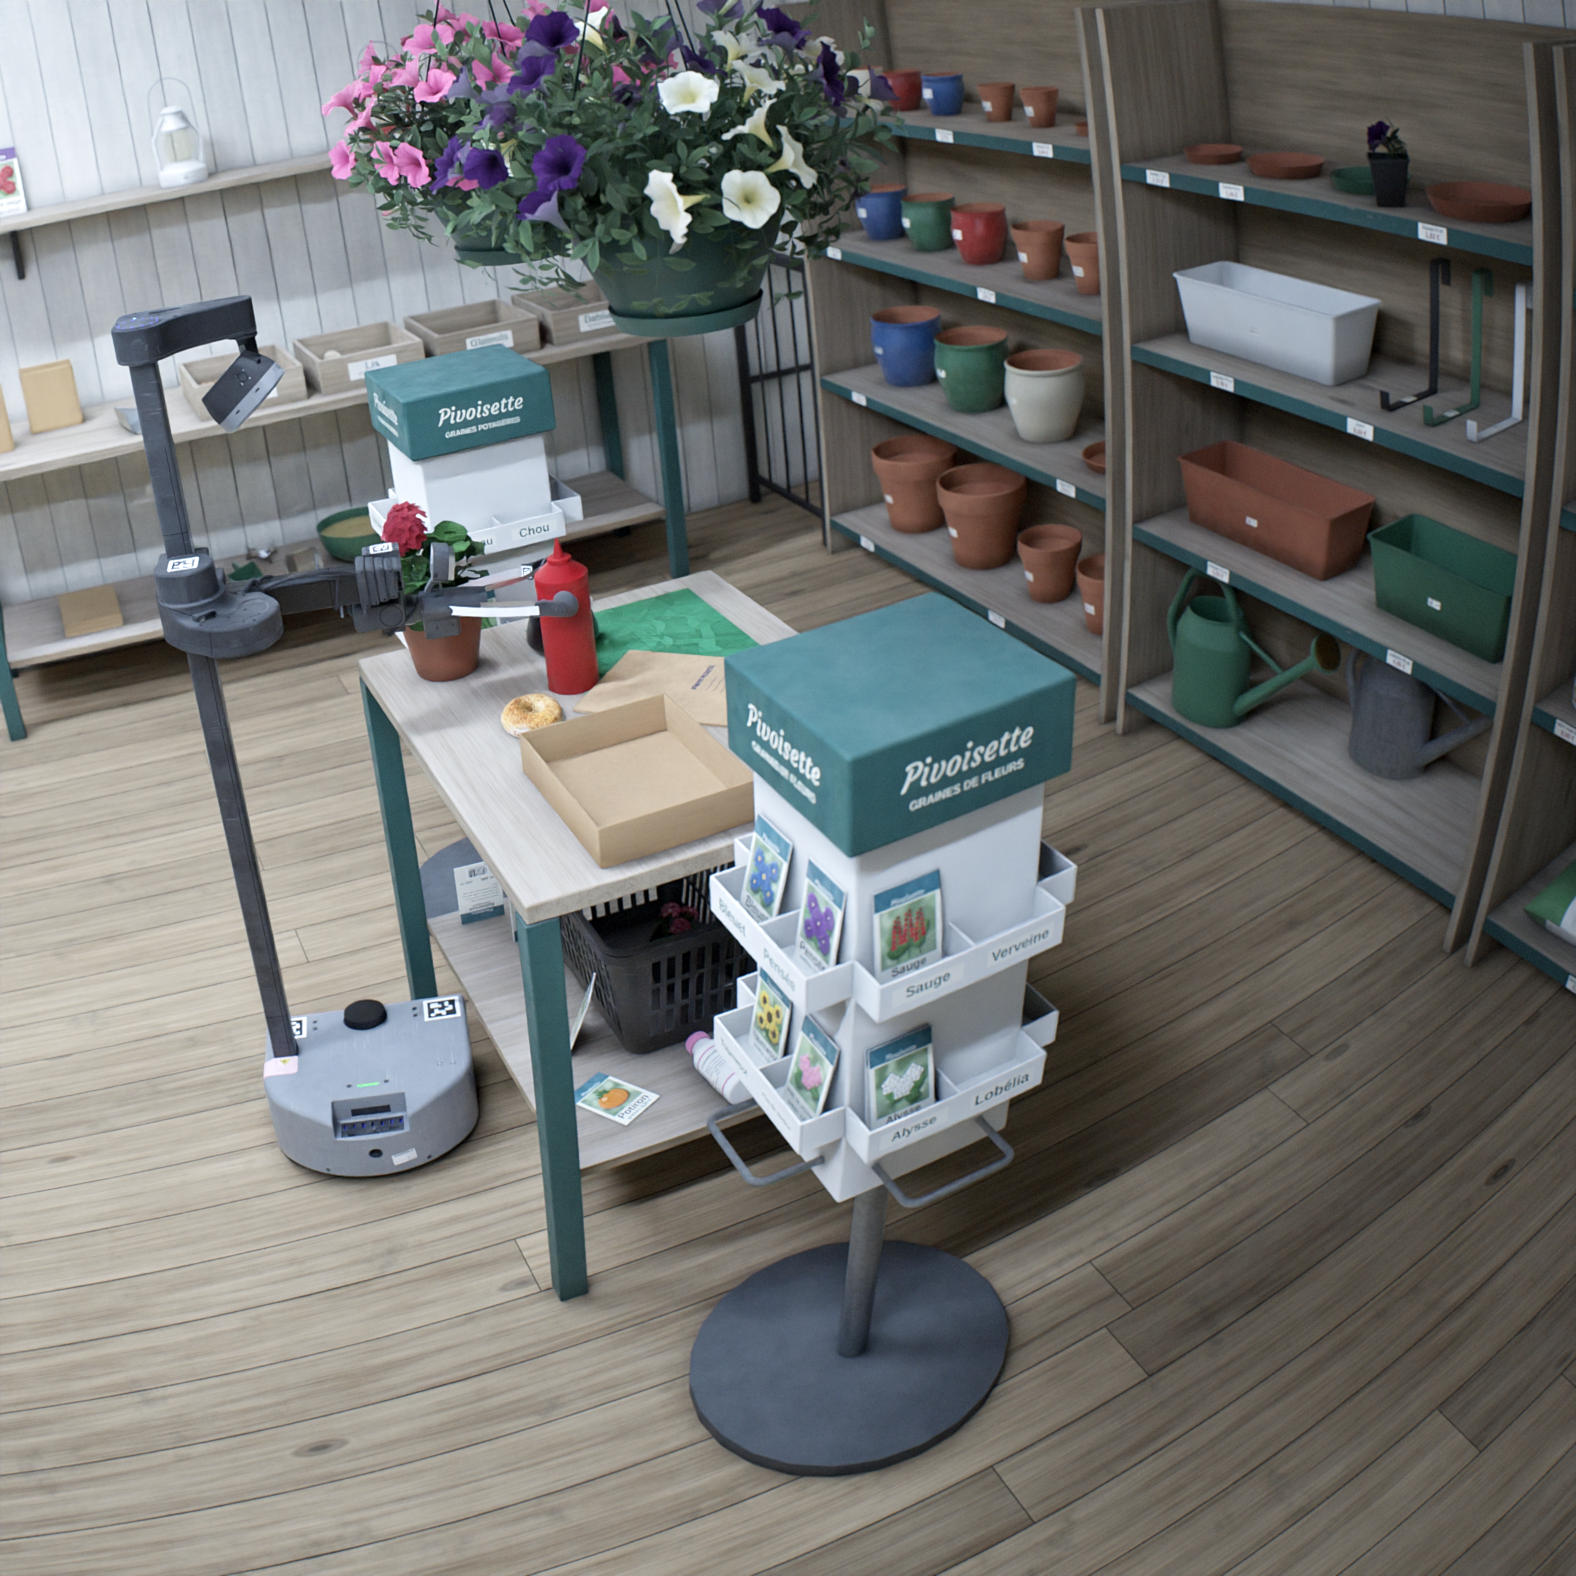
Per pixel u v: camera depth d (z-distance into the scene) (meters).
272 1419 1.882
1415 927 2.150
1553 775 1.901
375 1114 2.395
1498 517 2.227
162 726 4.284
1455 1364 1.201
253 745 4.081
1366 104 2.421
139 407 2.241
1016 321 3.928
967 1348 1.662
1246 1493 1.207
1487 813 1.959
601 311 4.408
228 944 3.185
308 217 4.685
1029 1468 1.430
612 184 1.664
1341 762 2.569
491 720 2.334
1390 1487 1.069
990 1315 1.708
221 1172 2.469
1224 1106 1.957
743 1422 1.663
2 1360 2.062
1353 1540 1.021
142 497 4.782
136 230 4.604
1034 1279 1.772
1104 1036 2.242
